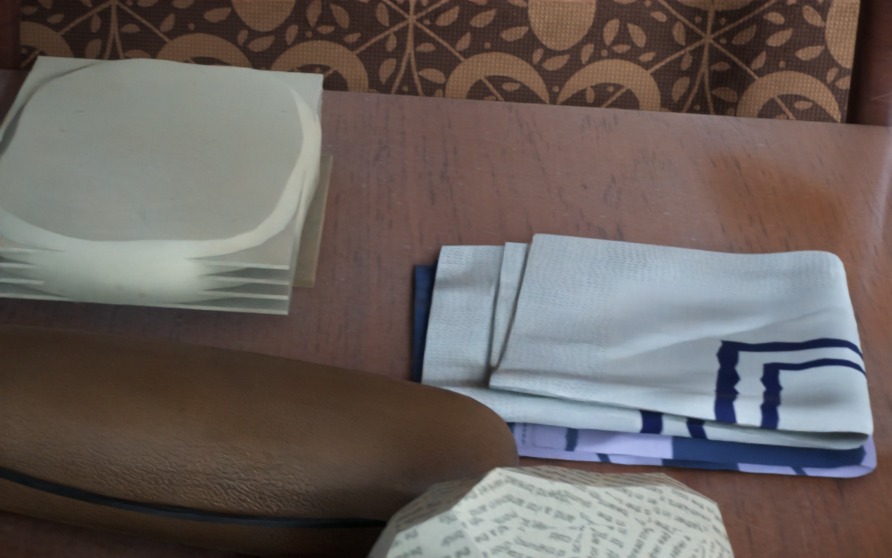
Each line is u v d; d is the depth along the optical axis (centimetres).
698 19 88.3
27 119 67.4
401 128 75.0
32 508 48.9
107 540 50.3
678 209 70.1
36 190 62.4
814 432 55.5
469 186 70.7
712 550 42.3
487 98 90.1
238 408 48.2
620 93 89.9
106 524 48.6
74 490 47.2
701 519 42.5
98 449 47.8
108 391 48.6
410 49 89.1
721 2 87.9
